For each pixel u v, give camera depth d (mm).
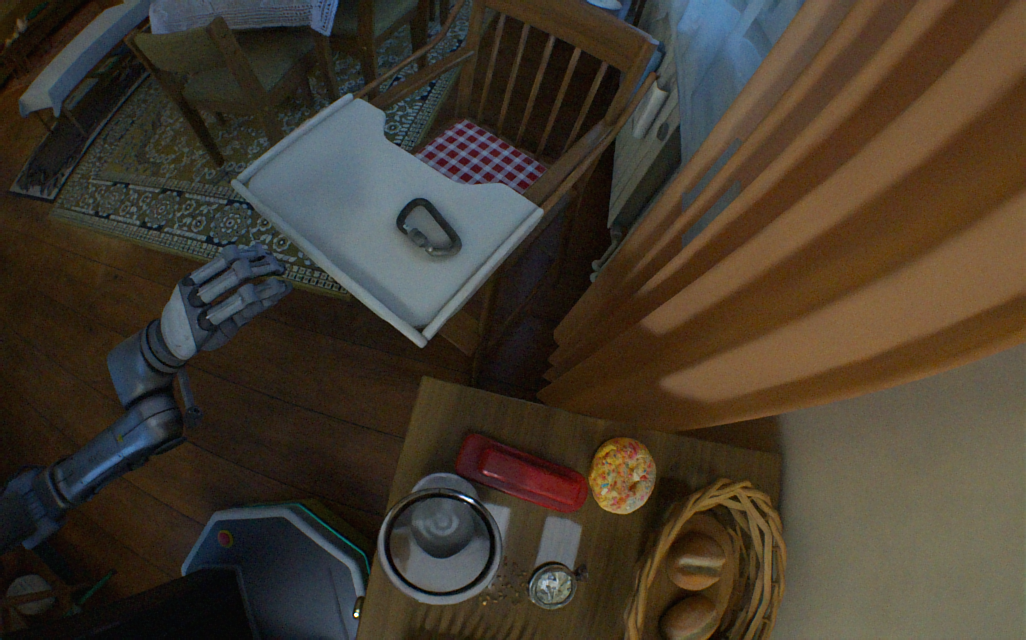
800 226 250
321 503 988
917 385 234
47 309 1014
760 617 272
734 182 386
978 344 106
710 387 361
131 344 315
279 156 501
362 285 452
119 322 1076
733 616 300
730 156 409
